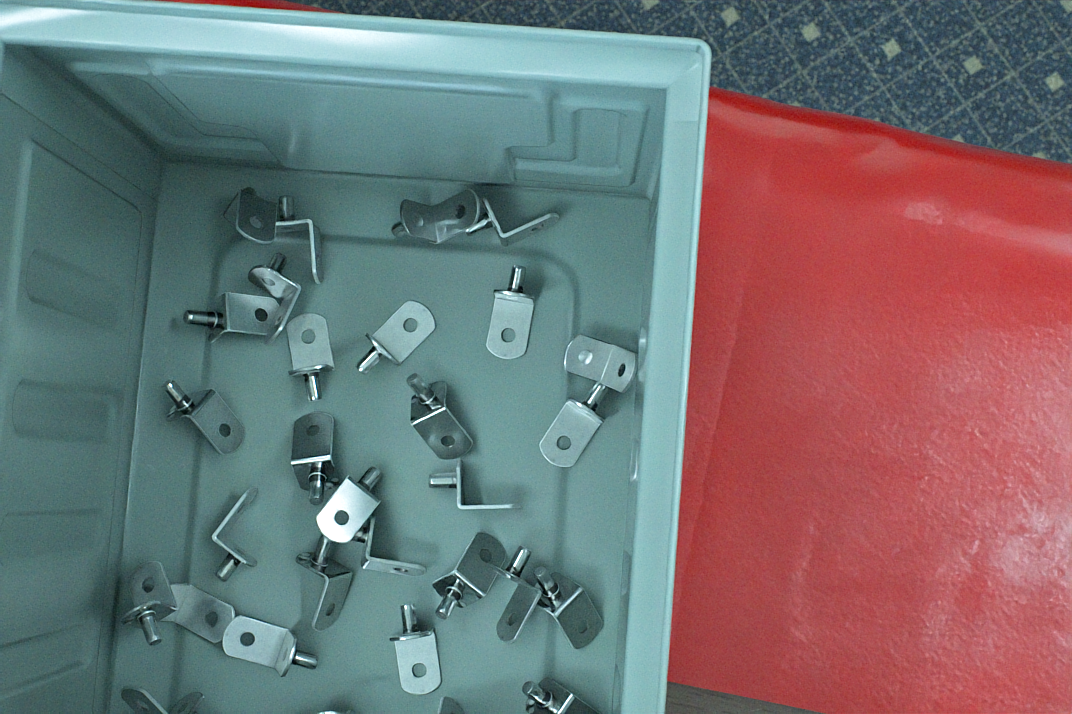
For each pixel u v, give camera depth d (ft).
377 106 1.584
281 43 1.417
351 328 2.003
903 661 1.967
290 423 1.995
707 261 2.013
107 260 1.822
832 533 1.982
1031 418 1.988
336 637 1.971
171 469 2.000
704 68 1.368
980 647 1.966
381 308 2.004
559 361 1.993
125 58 1.523
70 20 1.420
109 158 1.811
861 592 1.975
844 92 4.859
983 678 1.963
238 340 2.005
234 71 1.511
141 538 1.994
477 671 1.963
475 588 1.924
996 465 1.984
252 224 2.007
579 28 4.895
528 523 1.977
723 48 4.879
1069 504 1.978
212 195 2.029
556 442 1.980
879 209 1.983
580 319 2.004
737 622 1.975
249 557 1.965
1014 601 1.970
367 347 2.001
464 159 1.812
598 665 1.967
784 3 4.887
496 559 1.959
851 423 1.993
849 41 4.872
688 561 1.983
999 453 1.986
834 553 1.980
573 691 1.965
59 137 1.648
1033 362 1.992
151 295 2.020
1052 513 1.978
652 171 1.861
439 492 1.983
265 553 1.982
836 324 2.002
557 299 2.000
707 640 1.974
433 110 1.583
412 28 1.388
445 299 2.003
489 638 1.966
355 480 1.928
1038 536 1.976
